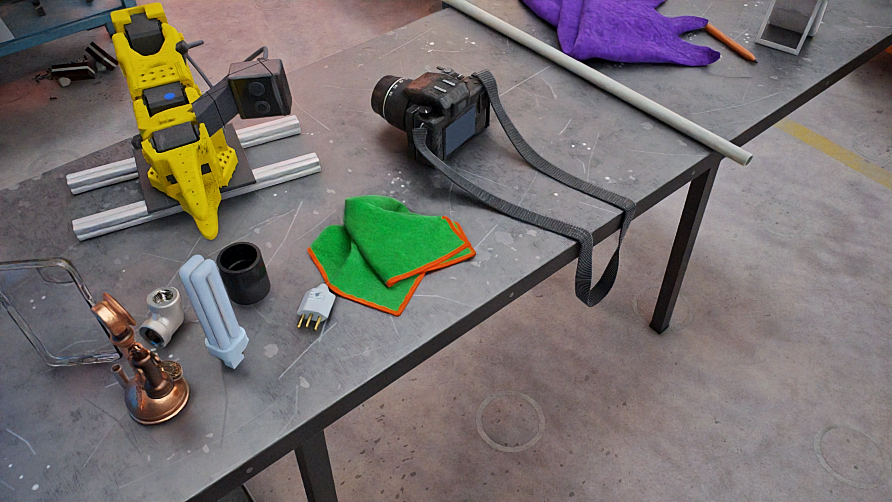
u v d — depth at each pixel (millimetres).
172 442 681
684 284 1772
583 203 910
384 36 1202
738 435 1483
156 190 893
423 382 1578
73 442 681
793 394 1551
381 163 969
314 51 2544
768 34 1198
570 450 1462
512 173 952
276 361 745
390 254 822
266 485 1414
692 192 1343
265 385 724
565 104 1061
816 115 2258
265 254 852
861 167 2079
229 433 687
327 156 980
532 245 859
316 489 891
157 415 683
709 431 1490
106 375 734
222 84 564
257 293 791
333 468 1438
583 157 975
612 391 1559
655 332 1669
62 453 674
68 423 696
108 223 868
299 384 725
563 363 1611
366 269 829
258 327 776
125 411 705
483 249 855
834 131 2200
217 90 559
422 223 858
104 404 710
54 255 853
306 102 1069
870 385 1565
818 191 2008
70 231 881
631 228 1910
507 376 1588
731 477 1419
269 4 2786
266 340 764
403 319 782
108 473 659
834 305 1722
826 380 1575
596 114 1043
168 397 685
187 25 2678
